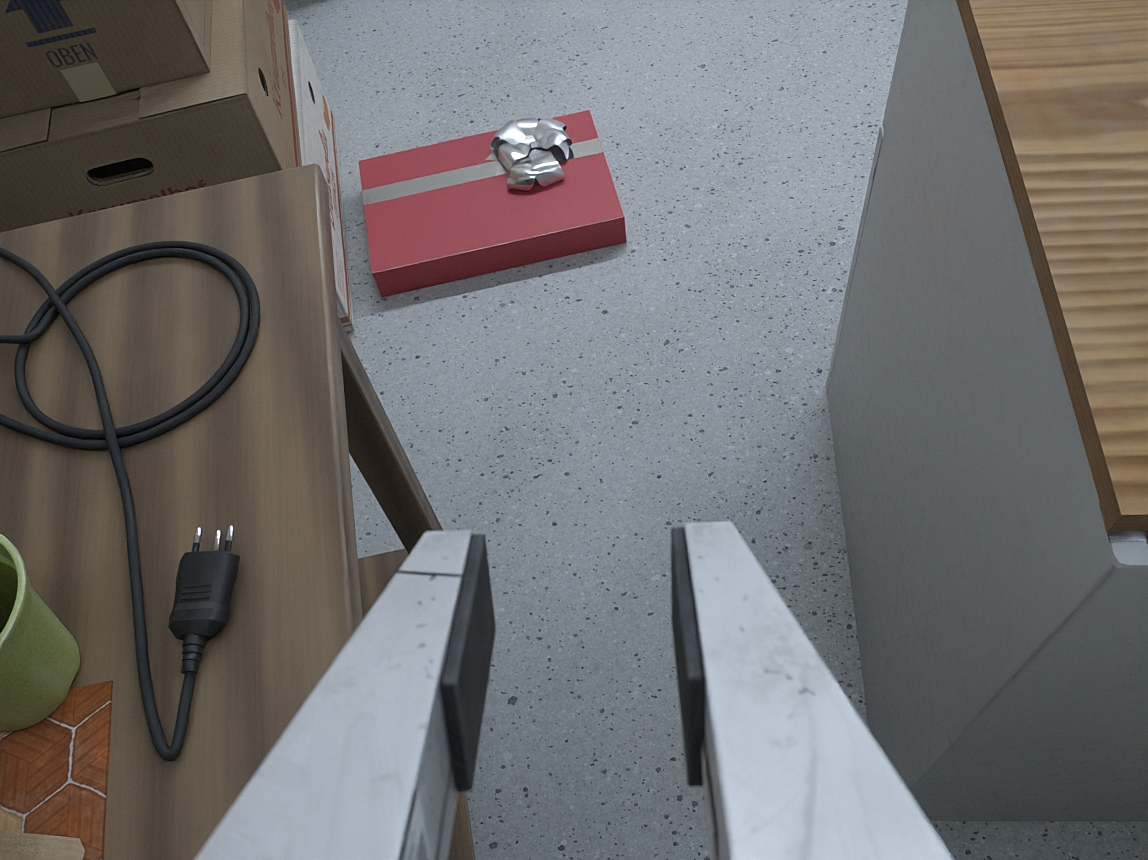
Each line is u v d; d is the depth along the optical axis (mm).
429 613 124
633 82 1905
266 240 681
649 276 1642
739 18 1978
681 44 1952
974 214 743
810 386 1496
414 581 131
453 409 1538
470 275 1673
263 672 513
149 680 512
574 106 1885
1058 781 959
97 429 608
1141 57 688
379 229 1671
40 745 501
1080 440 561
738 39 1944
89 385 628
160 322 650
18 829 479
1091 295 584
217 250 672
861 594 1245
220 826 95
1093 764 896
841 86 1843
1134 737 812
